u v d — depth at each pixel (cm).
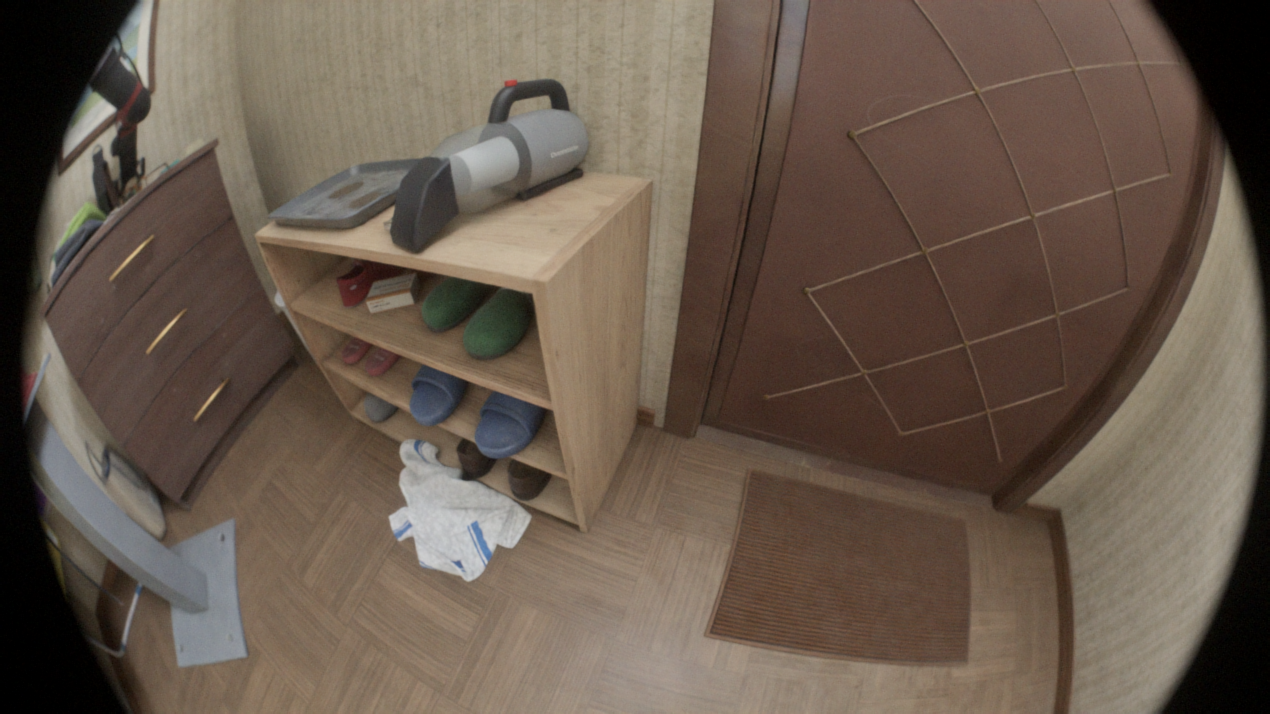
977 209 38.8
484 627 55.3
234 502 59.0
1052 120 23.8
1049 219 33.0
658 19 35.9
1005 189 34.6
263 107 57.0
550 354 37.6
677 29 36.4
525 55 43.1
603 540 70.1
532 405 59.2
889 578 62.4
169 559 29.3
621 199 45.5
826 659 52.4
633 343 67.0
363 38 42.6
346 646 45.7
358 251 37.1
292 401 85.8
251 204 80.1
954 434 65.9
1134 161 16.3
